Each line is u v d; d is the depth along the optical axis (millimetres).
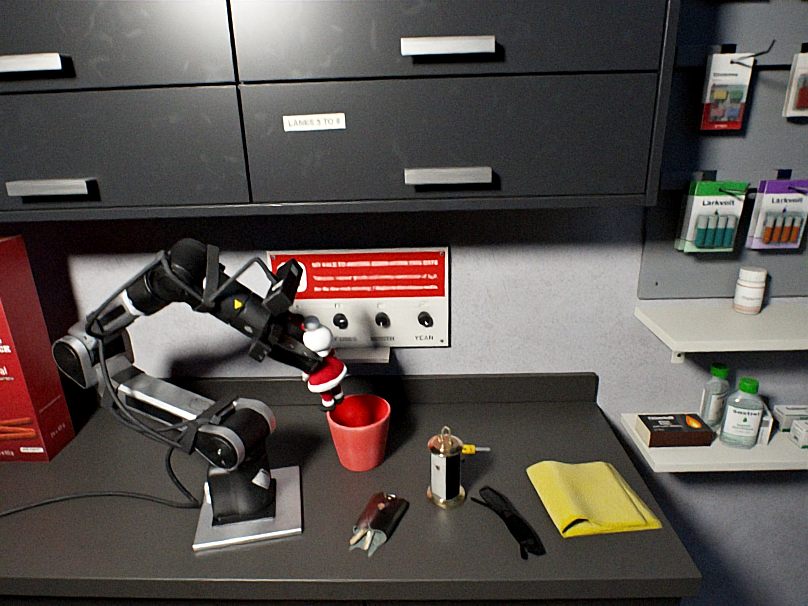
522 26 675
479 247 975
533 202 747
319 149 732
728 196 856
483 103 708
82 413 1065
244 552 710
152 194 758
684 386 1061
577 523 735
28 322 869
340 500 803
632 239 963
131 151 739
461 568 675
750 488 1141
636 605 706
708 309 980
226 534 730
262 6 674
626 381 1060
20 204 767
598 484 809
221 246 986
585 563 676
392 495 796
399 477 851
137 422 711
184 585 672
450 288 1003
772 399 1067
